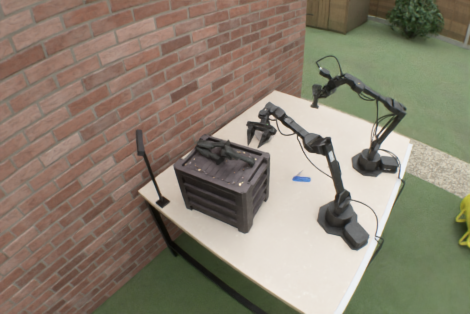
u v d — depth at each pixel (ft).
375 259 5.991
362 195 4.433
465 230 6.130
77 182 3.960
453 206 6.856
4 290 3.221
